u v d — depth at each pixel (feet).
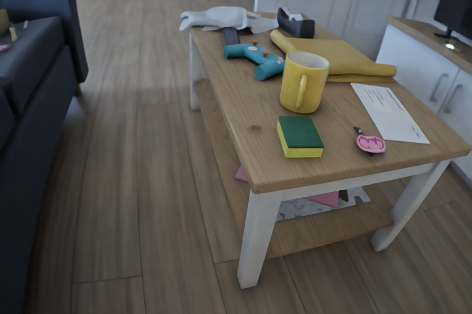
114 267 2.320
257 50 2.244
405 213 2.232
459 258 2.612
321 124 1.717
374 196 2.579
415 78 4.038
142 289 2.210
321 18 4.901
